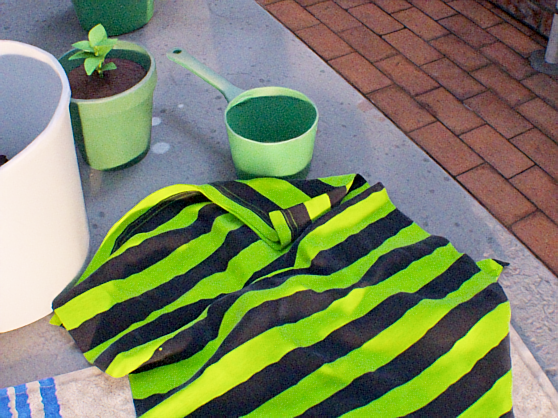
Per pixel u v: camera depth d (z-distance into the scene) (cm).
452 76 217.4
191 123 72.7
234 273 56.8
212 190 61.4
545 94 210.4
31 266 50.2
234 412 47.0
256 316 49.9
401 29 238.7
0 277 48.9
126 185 65.9
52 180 48.6
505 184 180.9
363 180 64.9
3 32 87.9
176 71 79.8
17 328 53.7
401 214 62.3
